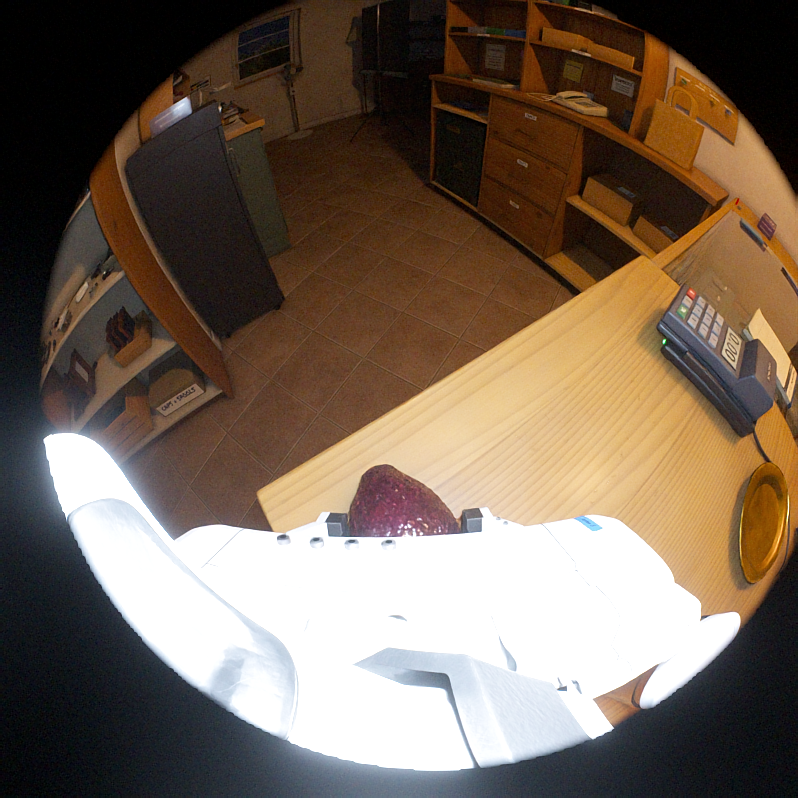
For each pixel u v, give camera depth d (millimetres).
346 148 2682
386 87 3075
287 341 1419
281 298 1471
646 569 81
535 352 295
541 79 1110
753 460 230
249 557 98
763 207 653
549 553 106
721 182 804
